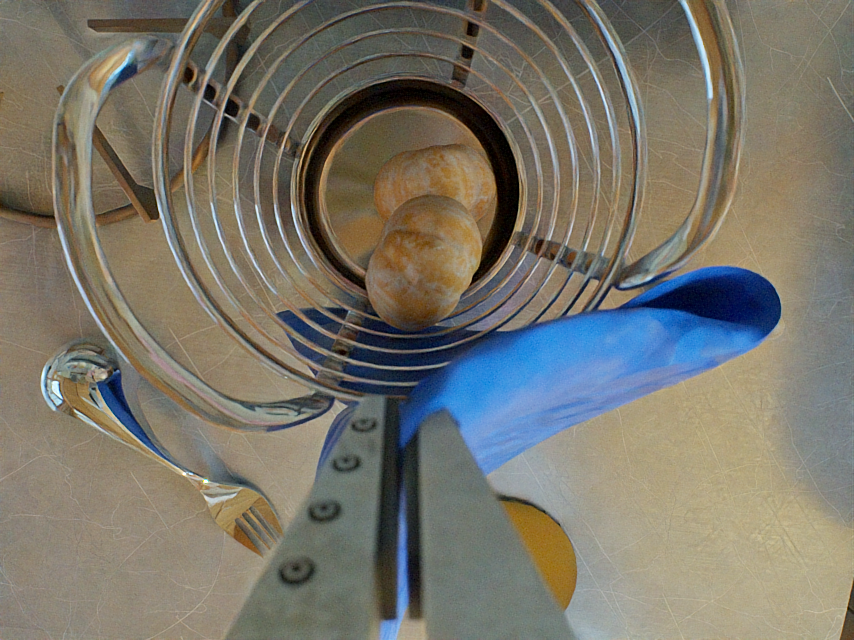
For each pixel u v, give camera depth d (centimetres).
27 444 38.4
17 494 38.9
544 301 37.5
